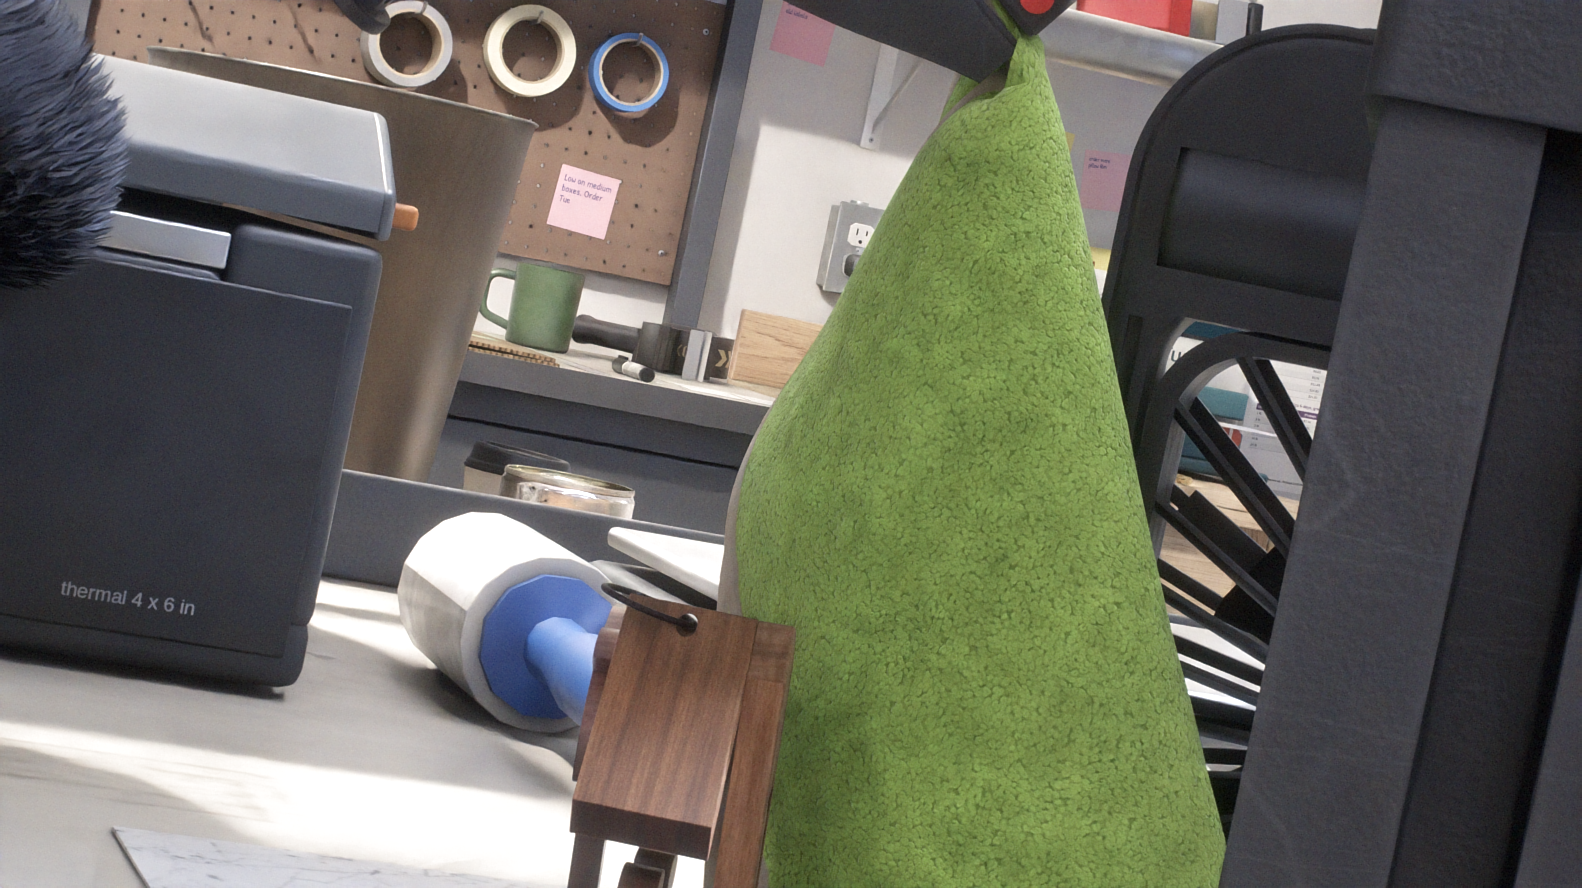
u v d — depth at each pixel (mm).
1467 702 237
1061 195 572
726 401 3640
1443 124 227
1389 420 228
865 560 573
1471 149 227
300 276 929
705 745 532
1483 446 236
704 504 3691
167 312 917
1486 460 236
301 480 934
